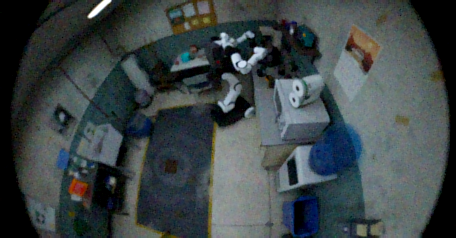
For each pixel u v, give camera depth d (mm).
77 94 1219
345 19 454
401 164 233
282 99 970
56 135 806
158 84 3300
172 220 1600
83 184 1021
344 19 463
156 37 2117
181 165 2052
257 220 1500
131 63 2174
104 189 1629
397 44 166
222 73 1601
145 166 2114
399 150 258
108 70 1890
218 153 2079
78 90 1230
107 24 1470
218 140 2193
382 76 336
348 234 432
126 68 2173
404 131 231
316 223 938
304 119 856
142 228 1519
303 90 733
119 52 2094
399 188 212
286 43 1735
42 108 511
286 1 1214
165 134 2405
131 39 2010
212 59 1349
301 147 960
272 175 1790
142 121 2158
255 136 2138
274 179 1756
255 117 2317
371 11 220
